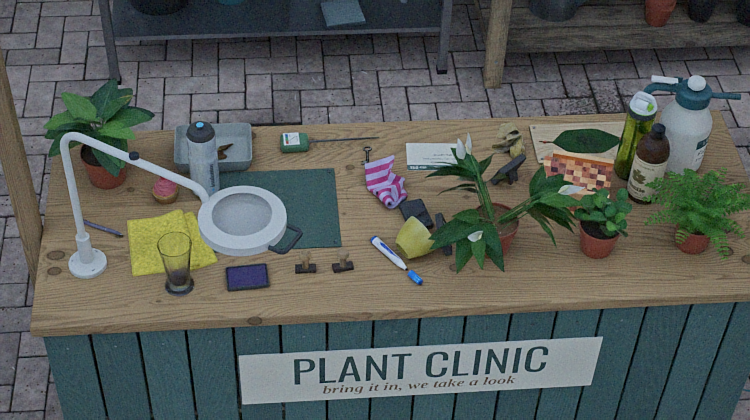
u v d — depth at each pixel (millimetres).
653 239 3126
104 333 2903
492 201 3202
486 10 5002
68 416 3148
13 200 2971
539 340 3093
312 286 2982
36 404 3827
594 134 3379
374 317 2949
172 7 4837
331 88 4920
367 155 3299
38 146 4632
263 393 3146
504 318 3022
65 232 3080
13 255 4251
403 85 4944
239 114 4793
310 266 3011
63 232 3080
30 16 5179
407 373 3140
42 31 5112
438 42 5143
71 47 5045
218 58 5032
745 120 4859
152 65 4982
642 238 3127
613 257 3078
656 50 5151
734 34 4942
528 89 4951
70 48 5040
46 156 4603
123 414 3163
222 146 3299
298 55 5055
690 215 2956
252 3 4923
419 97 4896
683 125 3174
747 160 4701
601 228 2979
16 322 4048
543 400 3285
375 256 3056
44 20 5163
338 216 3143
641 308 3042
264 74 4973
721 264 3073
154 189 3140
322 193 3199
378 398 3212
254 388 3128
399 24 4858
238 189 2601
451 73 5005
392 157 3231
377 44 5120
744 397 3929
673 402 3346
